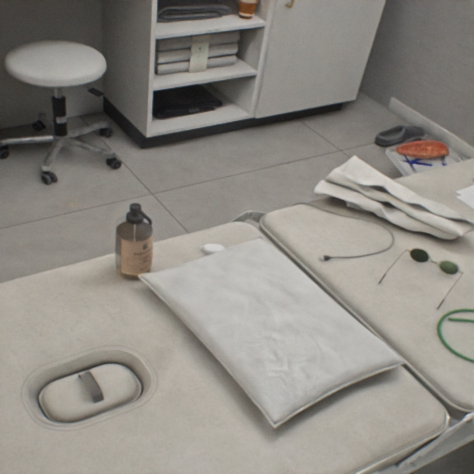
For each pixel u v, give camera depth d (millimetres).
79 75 2386
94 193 2605
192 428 1128
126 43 2652
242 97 2997
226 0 2819
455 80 3009
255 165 2877
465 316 1410
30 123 2956
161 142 2915
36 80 2358
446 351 1330
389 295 1441
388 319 1389
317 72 2986
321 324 1249
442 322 1390
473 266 1544
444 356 1320
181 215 2550
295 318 1250
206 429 1129
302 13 2707
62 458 1062
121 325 1293
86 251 2335
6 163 2704
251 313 1254
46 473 1041
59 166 2724
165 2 2549
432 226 1582
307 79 2986
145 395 1171
